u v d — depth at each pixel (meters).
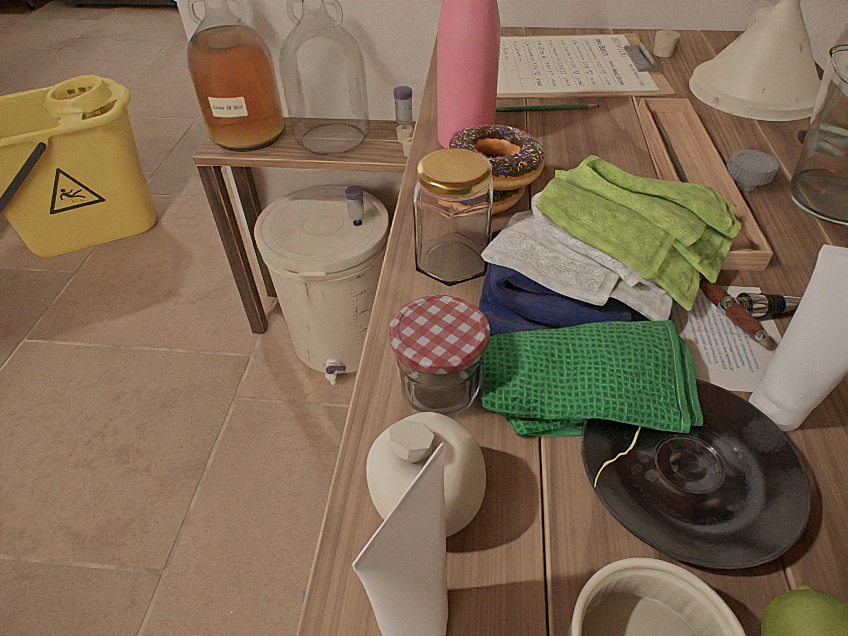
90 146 1.768
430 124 0.784
